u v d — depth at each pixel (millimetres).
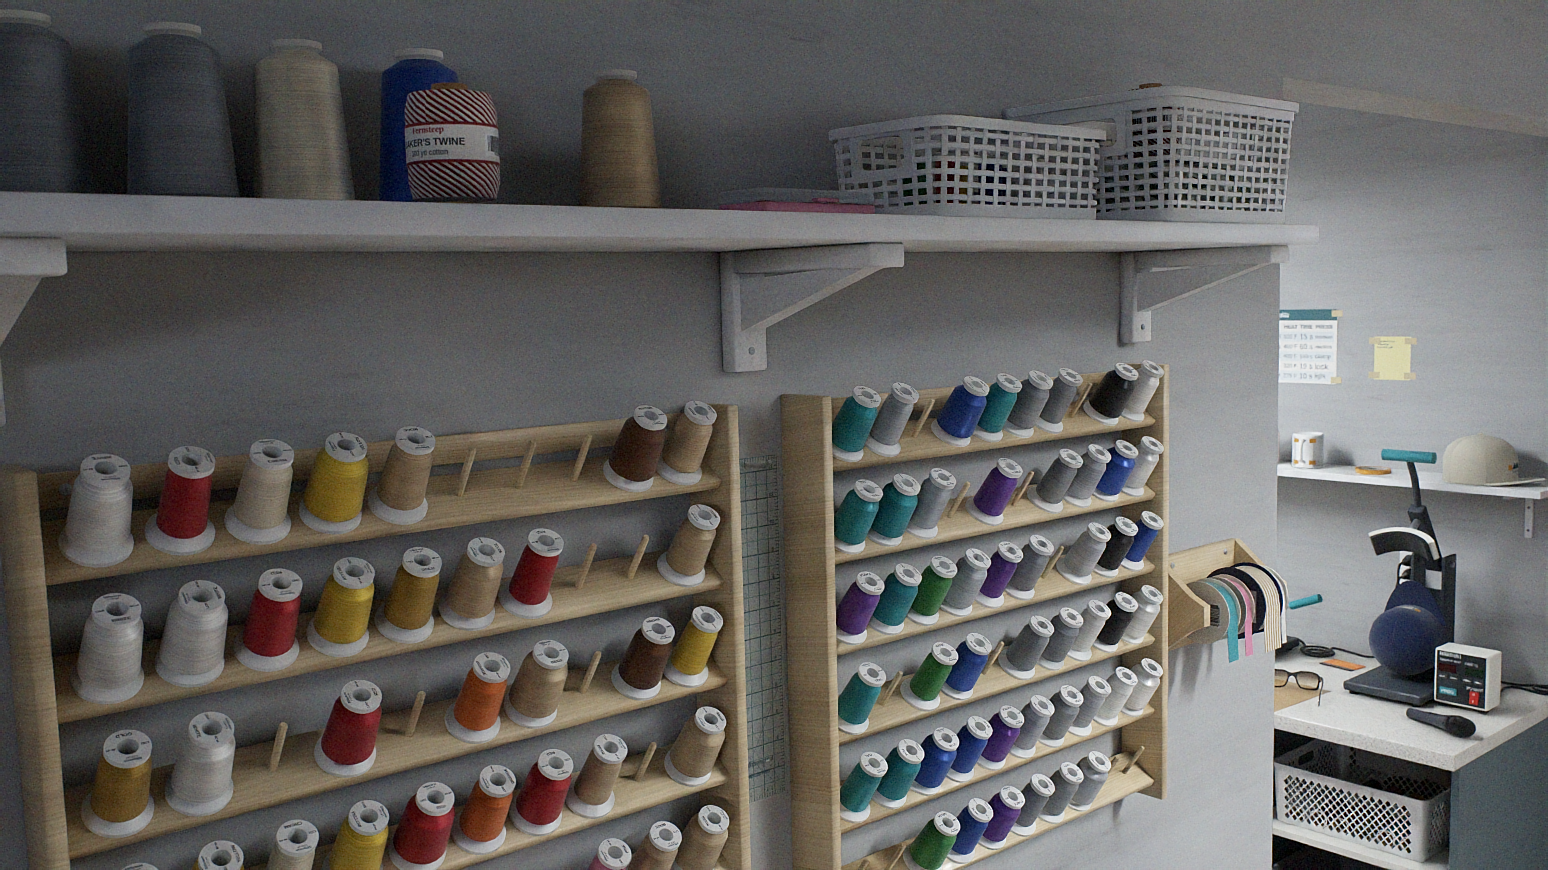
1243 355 1763
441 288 1016
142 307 879
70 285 851
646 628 1081
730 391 1205
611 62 1102
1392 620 3484
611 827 1150
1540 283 3454
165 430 893
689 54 1152
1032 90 1451
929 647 1400
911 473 1365
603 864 1063
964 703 1372
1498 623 3607
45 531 834
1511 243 3498
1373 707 3397
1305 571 4010
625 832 1160
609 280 1114
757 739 1253
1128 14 1553
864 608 1240
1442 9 2074
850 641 1256
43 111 756
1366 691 3470
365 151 971
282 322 940
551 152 1070
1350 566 3904
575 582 1081
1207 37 1662
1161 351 1640
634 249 1076
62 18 838
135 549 849
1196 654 1735
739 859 1173
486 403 1047
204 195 802
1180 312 1661
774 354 1236
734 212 915
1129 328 1570
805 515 1231
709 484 1136
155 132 791
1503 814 3272
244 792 903
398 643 962
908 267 1343
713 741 1124
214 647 861
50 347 846
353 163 965
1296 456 3852
